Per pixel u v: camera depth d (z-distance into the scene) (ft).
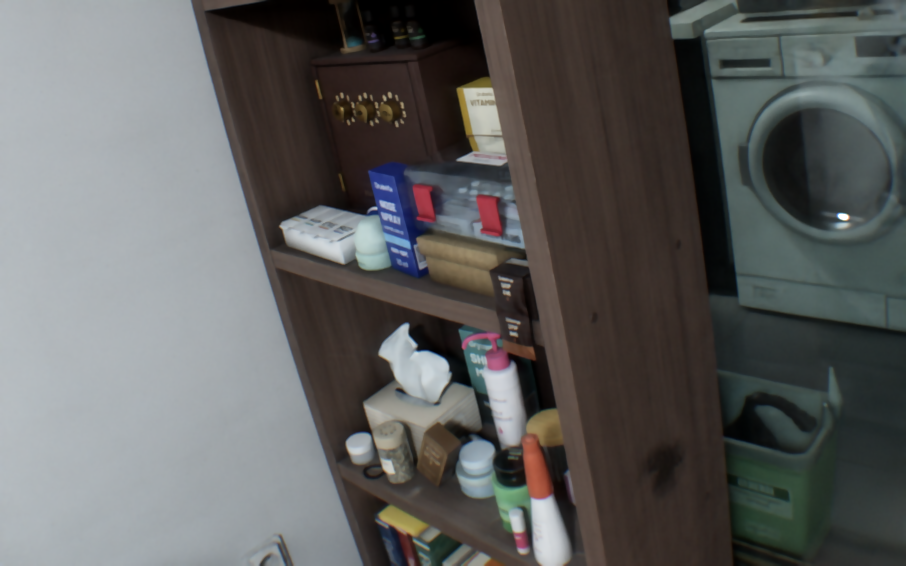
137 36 3.439
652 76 2.850
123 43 3.393
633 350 2.762
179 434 3.519
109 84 3.346
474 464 3.463
